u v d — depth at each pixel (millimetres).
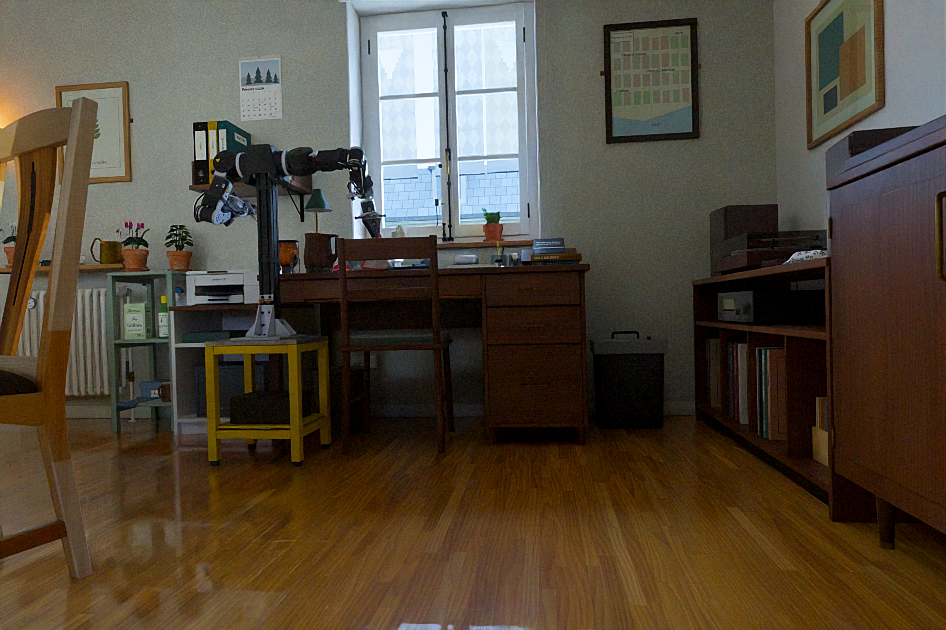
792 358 1865
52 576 1332
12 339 1369
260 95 3286
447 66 3363
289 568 1342
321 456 2381
